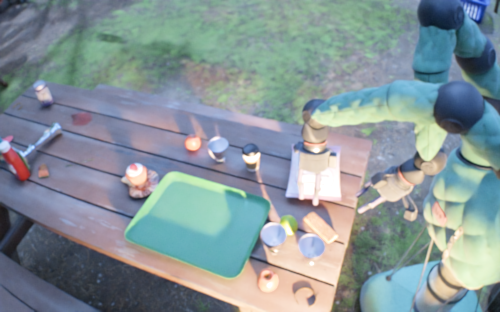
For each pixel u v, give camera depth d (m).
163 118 1.677
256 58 3.336
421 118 0.714
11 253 1.744
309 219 1.240
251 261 1.167
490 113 0.661
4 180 1.485
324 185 1.288
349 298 1.812
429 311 1.465
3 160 1.542
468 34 0.753
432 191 1.127
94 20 4.137
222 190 1.359
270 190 1.353
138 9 4.222
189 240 1.232
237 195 1.340
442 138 0.844
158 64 3.382
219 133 1.584
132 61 3.451
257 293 1.096
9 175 1.502
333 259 1.152
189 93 3.053
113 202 1.367
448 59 0.748
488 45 0.810
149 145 1.563
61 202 1.384
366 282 1.725
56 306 1.429
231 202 1.326
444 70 0.755
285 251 1.182
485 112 0.655
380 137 2.548
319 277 1.116
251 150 1.351
